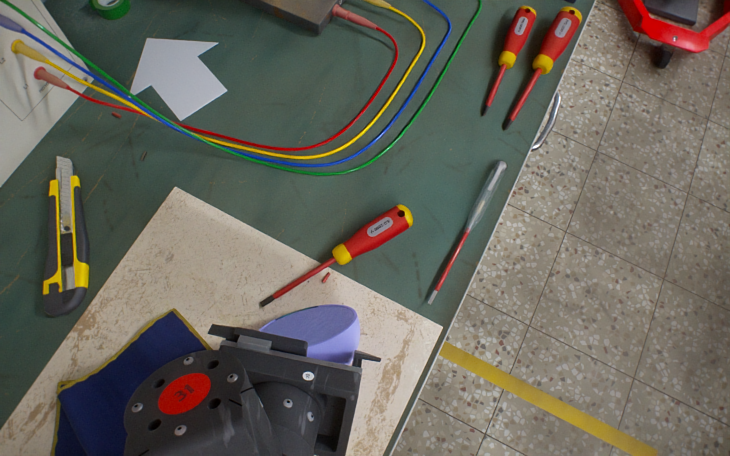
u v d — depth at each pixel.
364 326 0.542
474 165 0.622
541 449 1.269
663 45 1.708
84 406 0.481
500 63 0.671
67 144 0.617
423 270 0.569
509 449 1.268
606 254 1.476
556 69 0.682
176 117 0.636
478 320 1.392
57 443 0.485
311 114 0.643
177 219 0.582
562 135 1.627
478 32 0.702
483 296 1.418
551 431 1.286
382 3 0.692
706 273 1.462
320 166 0.612
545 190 1.550
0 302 0.540
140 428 0.236
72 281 0.539
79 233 0.554
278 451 0.272
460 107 0.654
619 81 1.718
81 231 0.556
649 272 1.458
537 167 1.579
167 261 0.563
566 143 1.616
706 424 1.301
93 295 0.547
